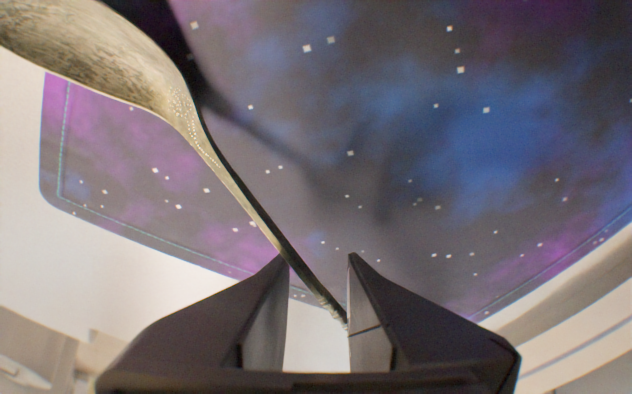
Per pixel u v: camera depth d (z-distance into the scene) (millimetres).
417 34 95
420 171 127
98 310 233
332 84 108
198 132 110
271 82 109
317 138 121
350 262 126
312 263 167
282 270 118
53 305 241
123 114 119
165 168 135
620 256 155
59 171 140
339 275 172
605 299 163
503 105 106
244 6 93
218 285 192
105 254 183
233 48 102
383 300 92
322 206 142
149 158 132
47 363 1446
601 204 129
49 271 205
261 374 59
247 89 111
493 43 93
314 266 169
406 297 93
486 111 108
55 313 251
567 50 90
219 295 94
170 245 167
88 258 188
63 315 251
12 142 134
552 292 179
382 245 155
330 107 113
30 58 87
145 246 174
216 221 153
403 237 151
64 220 167
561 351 209
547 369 232
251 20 96
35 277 214
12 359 1298
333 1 91
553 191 127
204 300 91
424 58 99
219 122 120
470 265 161
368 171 129
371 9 91
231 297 93
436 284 173
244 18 95
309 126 118
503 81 101
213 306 87
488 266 161
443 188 131
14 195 158
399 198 136
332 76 106
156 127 122
